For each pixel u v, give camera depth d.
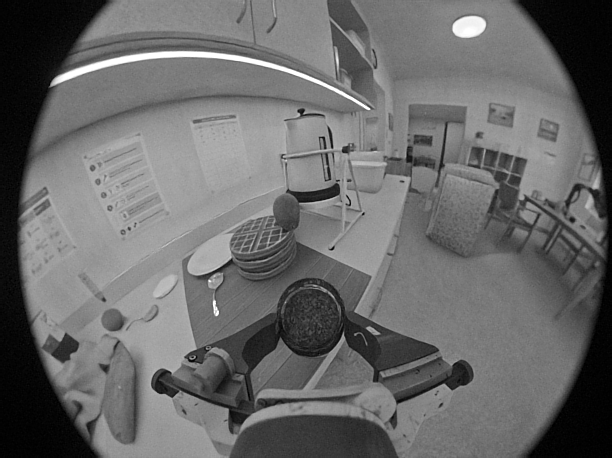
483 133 1.343
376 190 0.672
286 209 0.294
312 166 0.333
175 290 0.281
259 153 0.599
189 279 0.312
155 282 0.305
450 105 1.654
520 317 0.468
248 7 0.132
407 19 0.627
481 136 1.398
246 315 0.227
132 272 0.272
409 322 0.875
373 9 0.614
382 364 0.053
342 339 0.187
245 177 0.580
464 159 1.882
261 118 0.546
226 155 0.484
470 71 1.012
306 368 0.153
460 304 0.835
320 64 0.354
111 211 0.205
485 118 1.280
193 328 0.198
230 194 0.547
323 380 0.679
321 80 0.432
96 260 0.174
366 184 0.682
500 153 1.316
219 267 0.346
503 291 0.721
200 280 0.307
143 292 0.267
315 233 0.438
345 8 0.386
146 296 0.256
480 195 0.905
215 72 0.242
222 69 0.242
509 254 0.997
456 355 0.564
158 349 0.151
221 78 0.280
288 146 0.332
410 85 1.954
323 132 0.314
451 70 1.228
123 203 0.234
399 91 2.166
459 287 0.962
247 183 0.597
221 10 0.105
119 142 0.180
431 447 0.236
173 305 0.241
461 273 1.073
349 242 0.378
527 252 0.873
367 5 0.578
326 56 0.359
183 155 0.358
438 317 0.827
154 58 0.099
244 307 0.241
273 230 0.328
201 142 0.392
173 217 0.383
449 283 1.034
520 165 1.036
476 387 0.353
